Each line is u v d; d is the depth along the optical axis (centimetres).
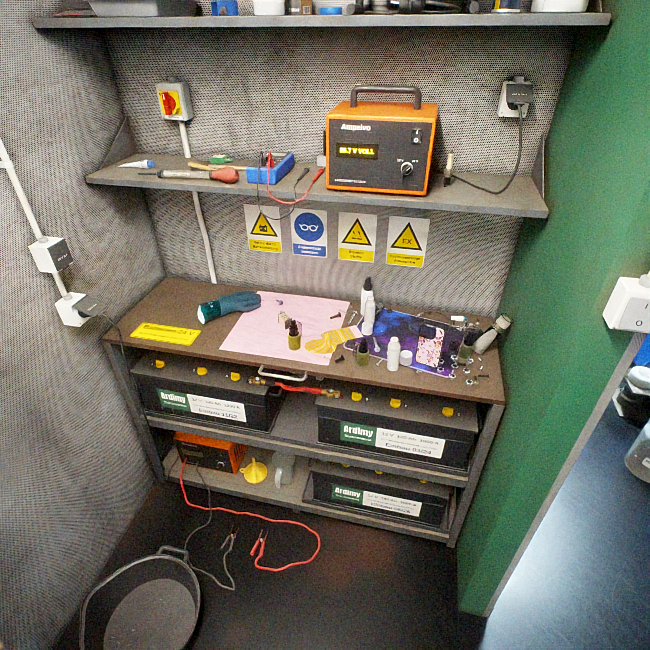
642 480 187.9
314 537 168.6
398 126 99.0
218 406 152.0
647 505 178.3
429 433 134.7
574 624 143.9
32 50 105.1
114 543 164.7
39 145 110.5
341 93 120.7
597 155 79.0
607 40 81.7
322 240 149.1
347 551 164.1
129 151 142.0
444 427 131.1
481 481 137.9
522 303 117.3
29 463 120.6
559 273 90.9
